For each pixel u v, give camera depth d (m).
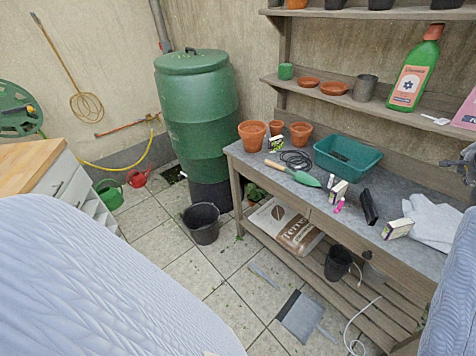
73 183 1.340
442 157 0.938
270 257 1.691
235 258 1.700
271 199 1.801
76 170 1.391
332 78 1.055
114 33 1.767
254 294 1.496
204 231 1.635
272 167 1.118
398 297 1.238
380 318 1.167
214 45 1.660
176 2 1.750
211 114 1.400
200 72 1.270
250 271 1.617
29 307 0.081
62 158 1.286
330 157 0.996
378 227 0.822
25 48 1.513
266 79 1.177
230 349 0.276
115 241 0.196
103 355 0.082
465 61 0.766
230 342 0.311
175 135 1.521
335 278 1.258
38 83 1.622
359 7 0.838
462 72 0.782
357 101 0.913
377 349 1.249
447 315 0.430
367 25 0.911
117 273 0.144
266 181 1.137
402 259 0.727
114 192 2.088
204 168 1.667
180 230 1.921
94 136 2.001
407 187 0.968
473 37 0.731
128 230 1.949
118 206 2.151
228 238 1.837
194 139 1.490
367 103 0.897
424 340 0.453
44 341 0.074
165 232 1.913
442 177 0.902
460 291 0.427
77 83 1.759
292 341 1.292
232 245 1.786
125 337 0.100
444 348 0.418
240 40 1.448
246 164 1.160
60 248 0.110
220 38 1.577
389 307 1.203
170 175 2.504
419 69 0.730
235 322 1.378
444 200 0.904
